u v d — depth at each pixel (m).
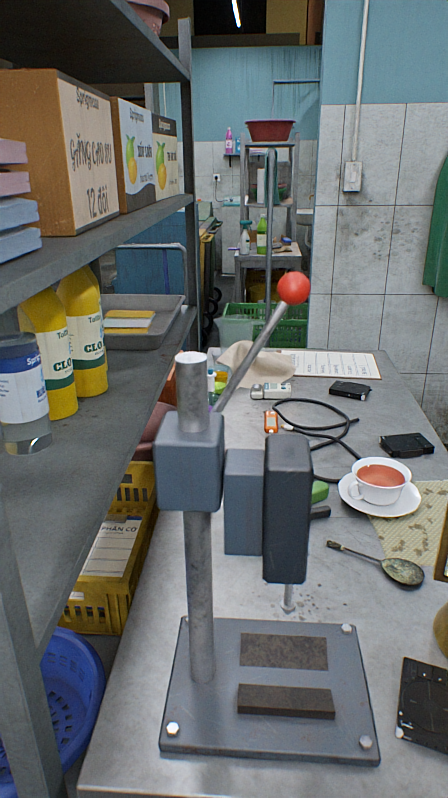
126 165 1.004
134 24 0.859
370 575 0.818
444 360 2.603
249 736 0.576
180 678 0.642
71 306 0.999
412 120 2.194
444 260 2.345
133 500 1.440
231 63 6.238
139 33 0.915
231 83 6.322
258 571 0.829
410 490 0.999
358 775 0.554
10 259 0.563
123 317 1.591
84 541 0.672
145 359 1.284
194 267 1.711
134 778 0.553
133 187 1.062
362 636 0.714
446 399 2.686
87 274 1.103
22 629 0.484
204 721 0.592
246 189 5.077
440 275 2.372
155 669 0.671
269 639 0.678
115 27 0.872
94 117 0.817
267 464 0.493
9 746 0.526
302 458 0.495
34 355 0.822
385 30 2.077
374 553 0.864
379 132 2.222
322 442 1.202
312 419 1.309
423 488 1.030
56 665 0.981
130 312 1.609
